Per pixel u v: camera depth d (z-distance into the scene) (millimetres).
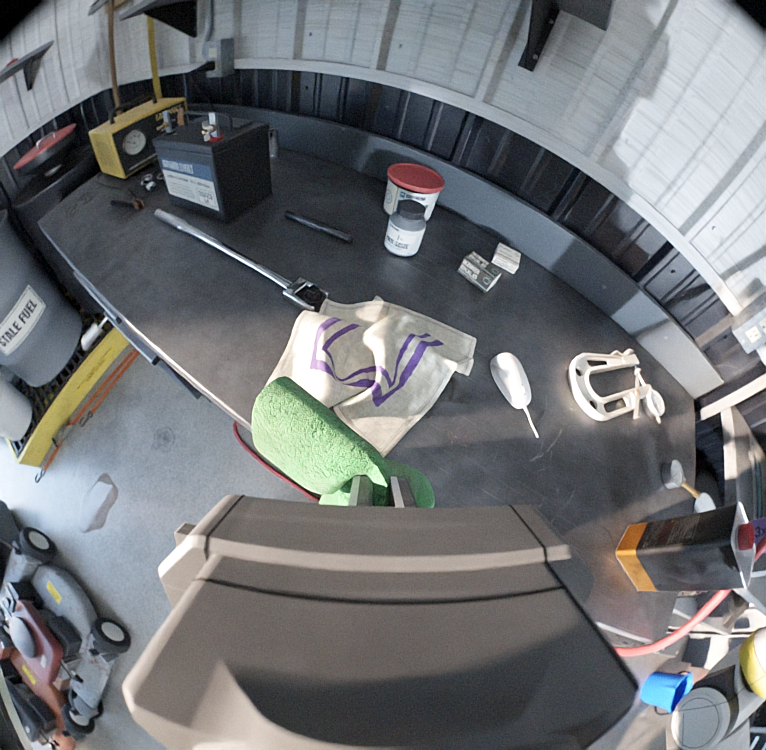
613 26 135
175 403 1131
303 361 363
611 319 548
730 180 201
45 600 527
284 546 59
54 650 369
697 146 212
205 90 525
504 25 222
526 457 375
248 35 352
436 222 548
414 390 381
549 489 362
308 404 156
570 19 165
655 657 954
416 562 58
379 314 395
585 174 380
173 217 414
